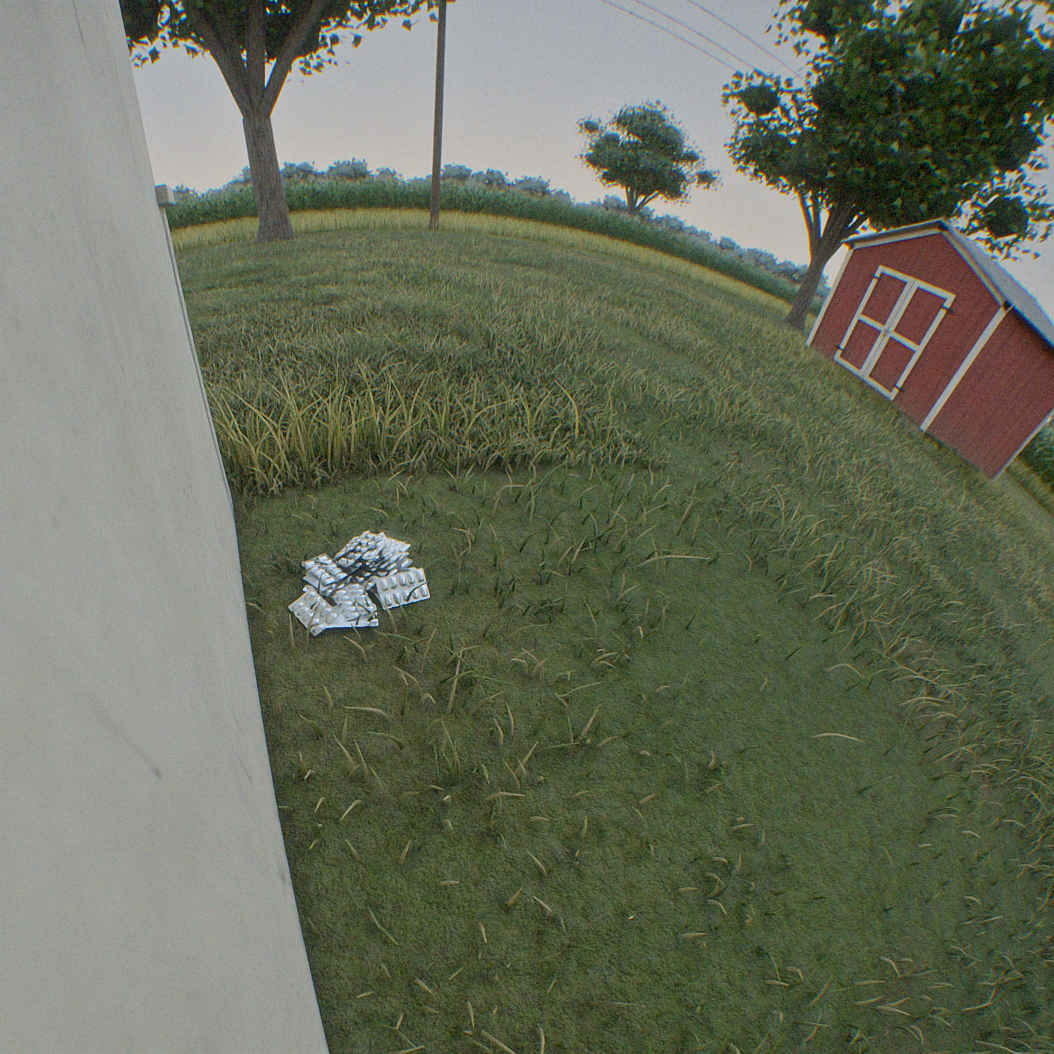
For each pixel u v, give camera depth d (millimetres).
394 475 1122
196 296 2743
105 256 198
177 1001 173
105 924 137
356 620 894
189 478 486
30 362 122
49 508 143
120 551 221
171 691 281
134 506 256
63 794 131
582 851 678
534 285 2873
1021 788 640
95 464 193
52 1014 95
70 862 126
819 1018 501
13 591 117
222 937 265
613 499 1104
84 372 178
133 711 208
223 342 1892
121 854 163
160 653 271
